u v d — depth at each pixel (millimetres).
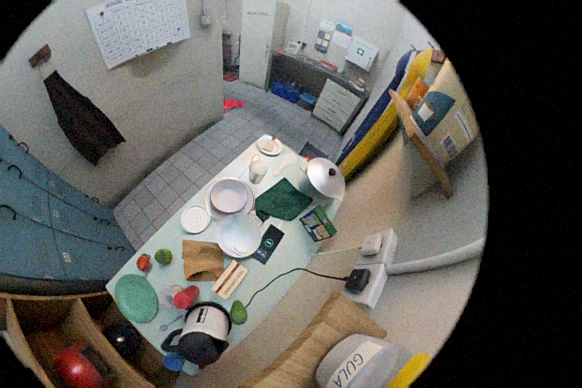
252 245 532
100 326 526
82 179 906
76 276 377
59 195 587
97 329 306
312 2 581
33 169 386
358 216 406
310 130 1890
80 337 258
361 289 165
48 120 409
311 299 335
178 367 311
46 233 339
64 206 591
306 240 573
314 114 1971
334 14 576
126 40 455
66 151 656
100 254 669
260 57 1781
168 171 1600
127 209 1423
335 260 378
